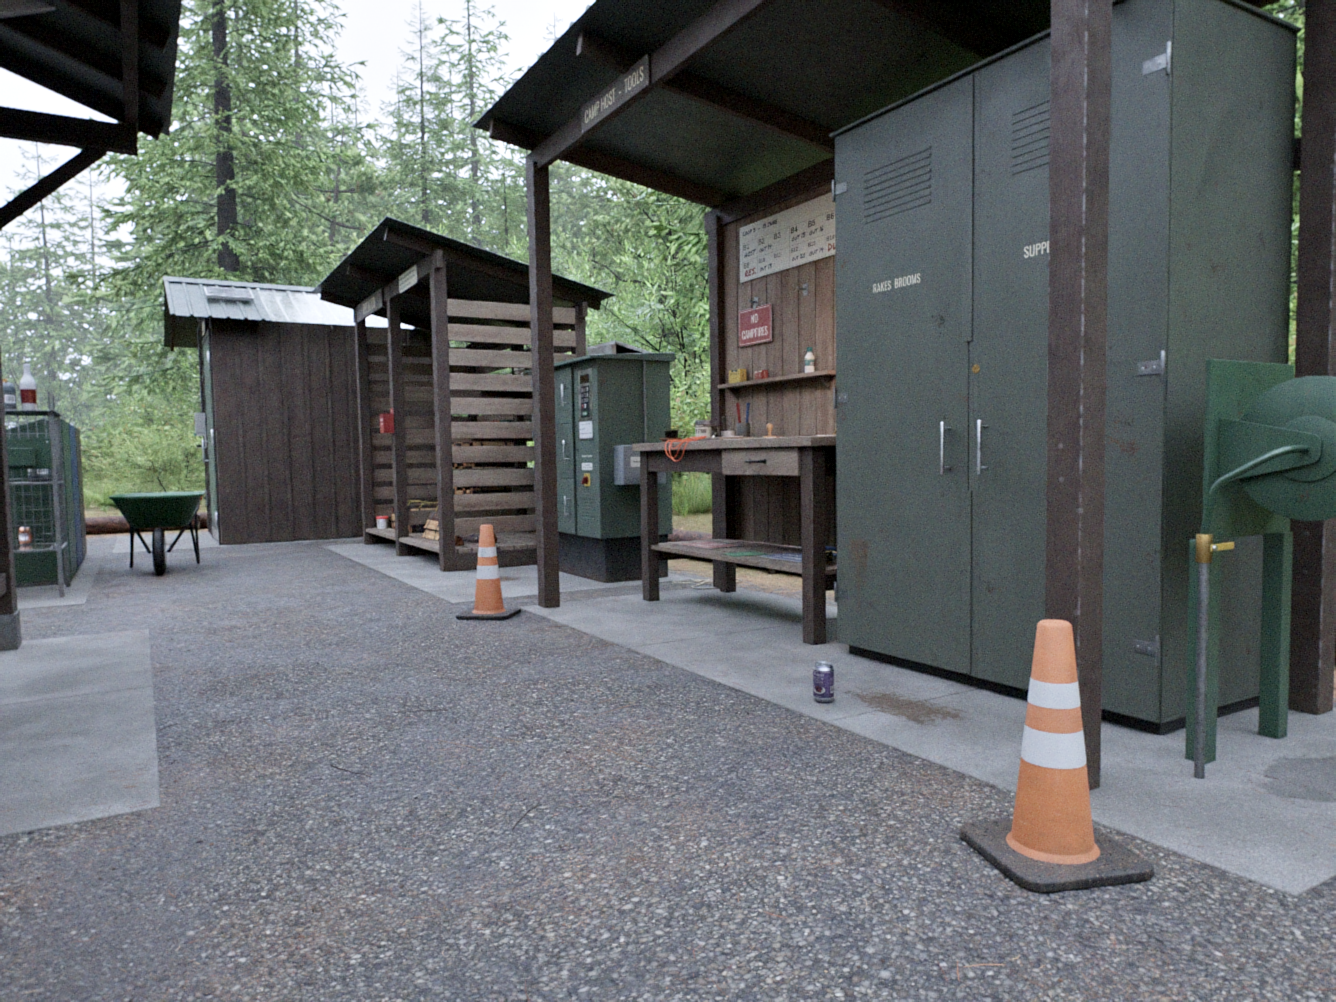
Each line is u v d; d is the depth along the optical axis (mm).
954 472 2948
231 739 2560
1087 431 1979
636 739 2496
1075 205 1954
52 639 4069
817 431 4496
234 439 8614
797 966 1376
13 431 5786
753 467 3928
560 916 1539
